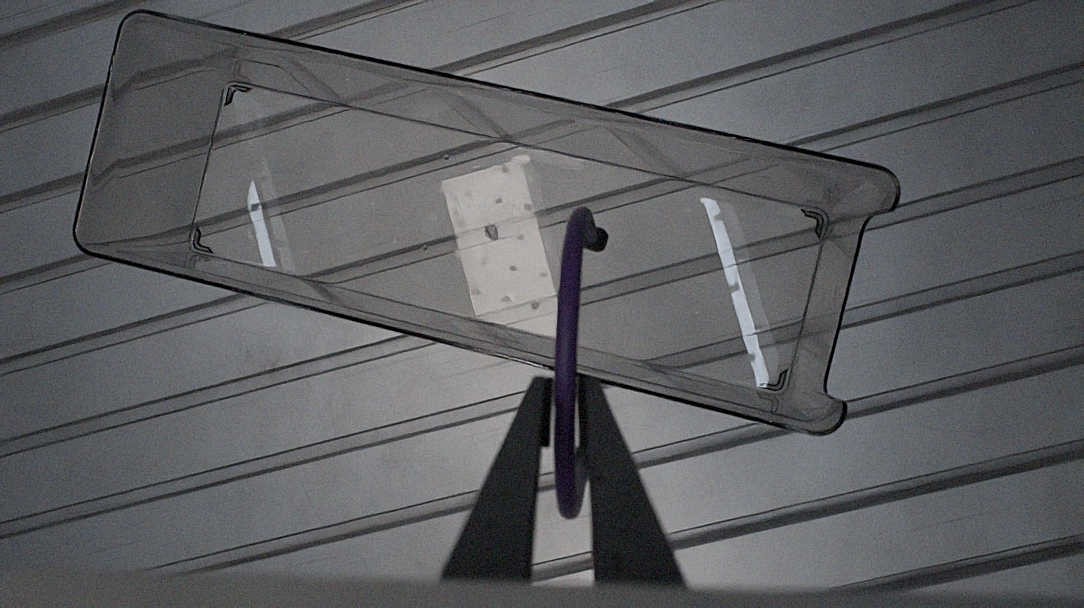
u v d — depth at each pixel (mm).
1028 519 418
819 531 429
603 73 443
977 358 421
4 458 480
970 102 434
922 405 424
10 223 481
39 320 478
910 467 424
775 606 64
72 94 478
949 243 423
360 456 457
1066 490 416
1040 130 419
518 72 448
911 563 424
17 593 65
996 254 421
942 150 424
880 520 426
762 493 432
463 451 450
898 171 426
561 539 444
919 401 425
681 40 439
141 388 471
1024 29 420
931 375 424
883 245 427
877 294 427
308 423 460
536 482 138
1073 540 427
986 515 420
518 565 104
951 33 424
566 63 445
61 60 478
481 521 116
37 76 479
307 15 462
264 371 463
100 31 475
